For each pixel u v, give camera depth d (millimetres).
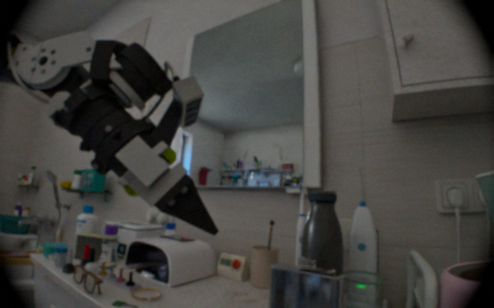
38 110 2117
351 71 680
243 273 615
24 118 1999
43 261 571
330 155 662
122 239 740
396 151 578
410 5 469
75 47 223
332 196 365
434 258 486
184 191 186
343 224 599
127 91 231
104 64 220
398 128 587
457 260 459
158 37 1277
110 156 219
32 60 216
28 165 2020
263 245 640
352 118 652
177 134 958
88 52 223
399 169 566
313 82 702
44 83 215
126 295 448
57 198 1328
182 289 519
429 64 431
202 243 661
